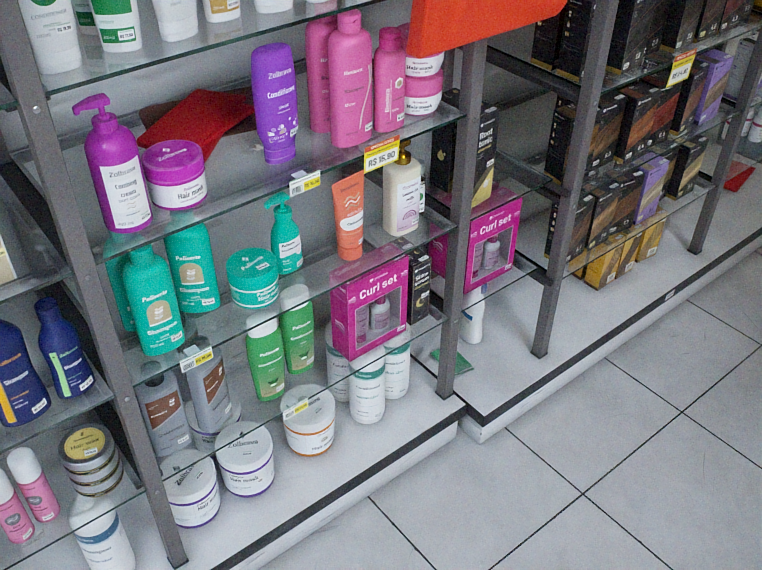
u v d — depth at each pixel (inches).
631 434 75.39
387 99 49.18
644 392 79.73
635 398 79.09
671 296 86.02
